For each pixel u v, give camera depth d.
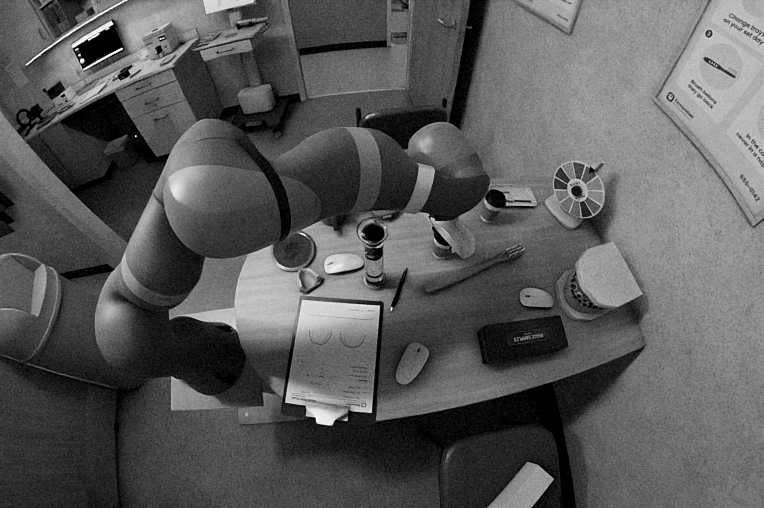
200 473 1.088
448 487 0.721
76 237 1.211
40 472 0.539
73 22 1.011
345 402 0.631
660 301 0.608
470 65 1.567
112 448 1.045
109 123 2.078
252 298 0.766
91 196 2.101
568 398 1.074
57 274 0.817
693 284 0.488
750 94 0.224
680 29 0.324
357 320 0.730
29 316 0.607
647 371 0.647
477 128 1.701
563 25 0.725
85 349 0.889
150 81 1.504
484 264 0.791
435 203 0.445
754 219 0.287
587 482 0.855
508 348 0.633
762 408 0.239
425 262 0.814
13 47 0.800
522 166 1.295
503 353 0.628
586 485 0.857
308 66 3.020
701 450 0.381
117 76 1.500
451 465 0.755
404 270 0.803
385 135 0.400
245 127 2.396
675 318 0.551
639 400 0.666
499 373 0.658
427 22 1.629
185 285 0.389
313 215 0.356
